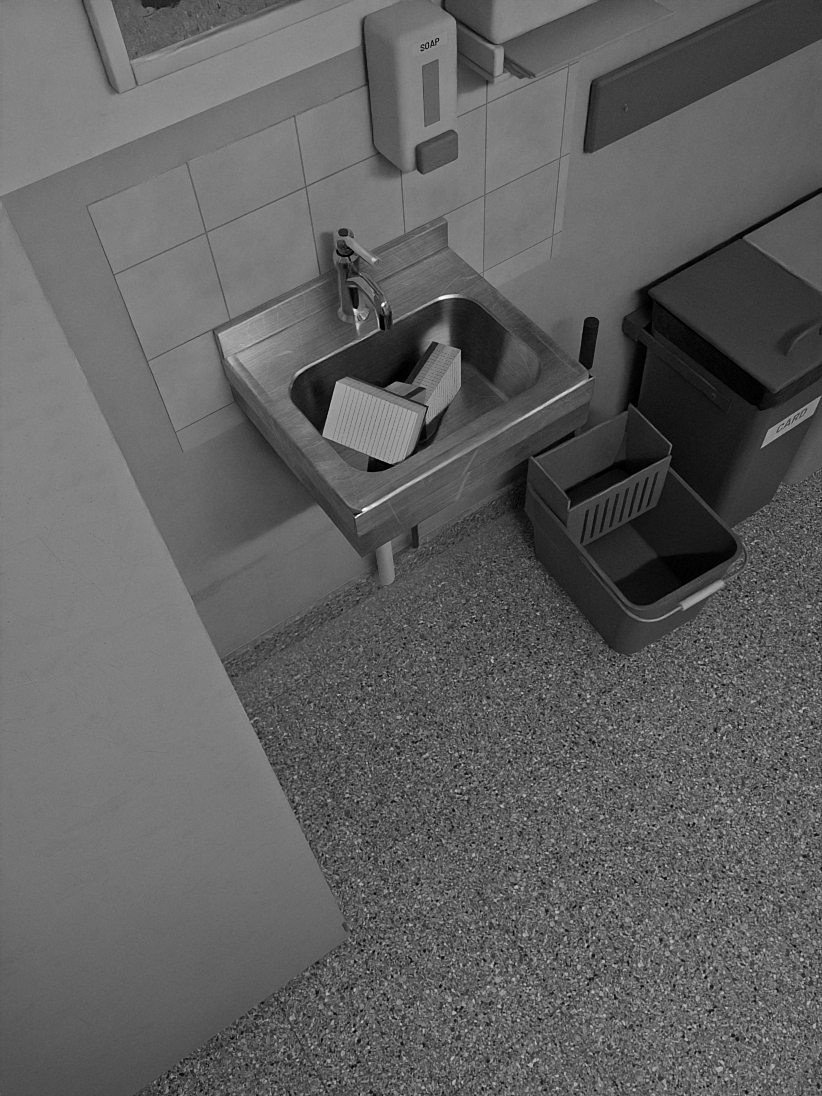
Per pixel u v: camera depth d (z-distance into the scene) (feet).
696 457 6.640
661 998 5.417
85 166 3.489
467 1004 5.447
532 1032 5.353
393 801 6.121
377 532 4.140
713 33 4.900
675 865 5.817
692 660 6.568
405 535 6.739
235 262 4.180
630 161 5.327
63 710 2.307
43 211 3.514
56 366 1.608
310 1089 5.250
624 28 3.894
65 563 1.954
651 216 5.813
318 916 4.865
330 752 6.325
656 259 6.179
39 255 3.625
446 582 7.009
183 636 2.391
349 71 3.866
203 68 3.497
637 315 6.409
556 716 6.389
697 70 5.026
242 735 2.959
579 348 6.379
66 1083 4.327
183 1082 5.298
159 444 4.692
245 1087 5.270
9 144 3.277
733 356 5.734
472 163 4.608
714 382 6.034
